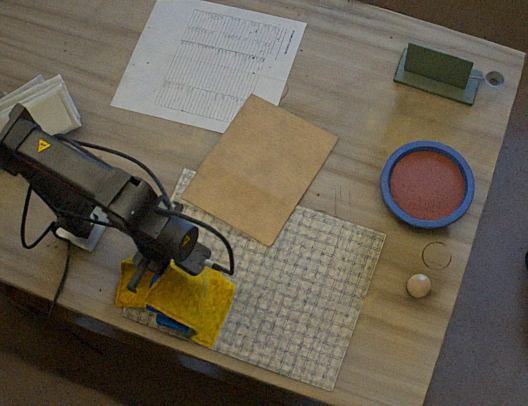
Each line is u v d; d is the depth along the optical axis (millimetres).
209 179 1608
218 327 1503
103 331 2151
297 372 1479
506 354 2337
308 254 1560
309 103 1680
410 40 1738
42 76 1705
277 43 1731
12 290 2188
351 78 1702
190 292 1412
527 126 2602
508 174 2541
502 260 2440
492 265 2434
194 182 1606
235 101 1680
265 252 1560
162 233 1150
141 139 1650
